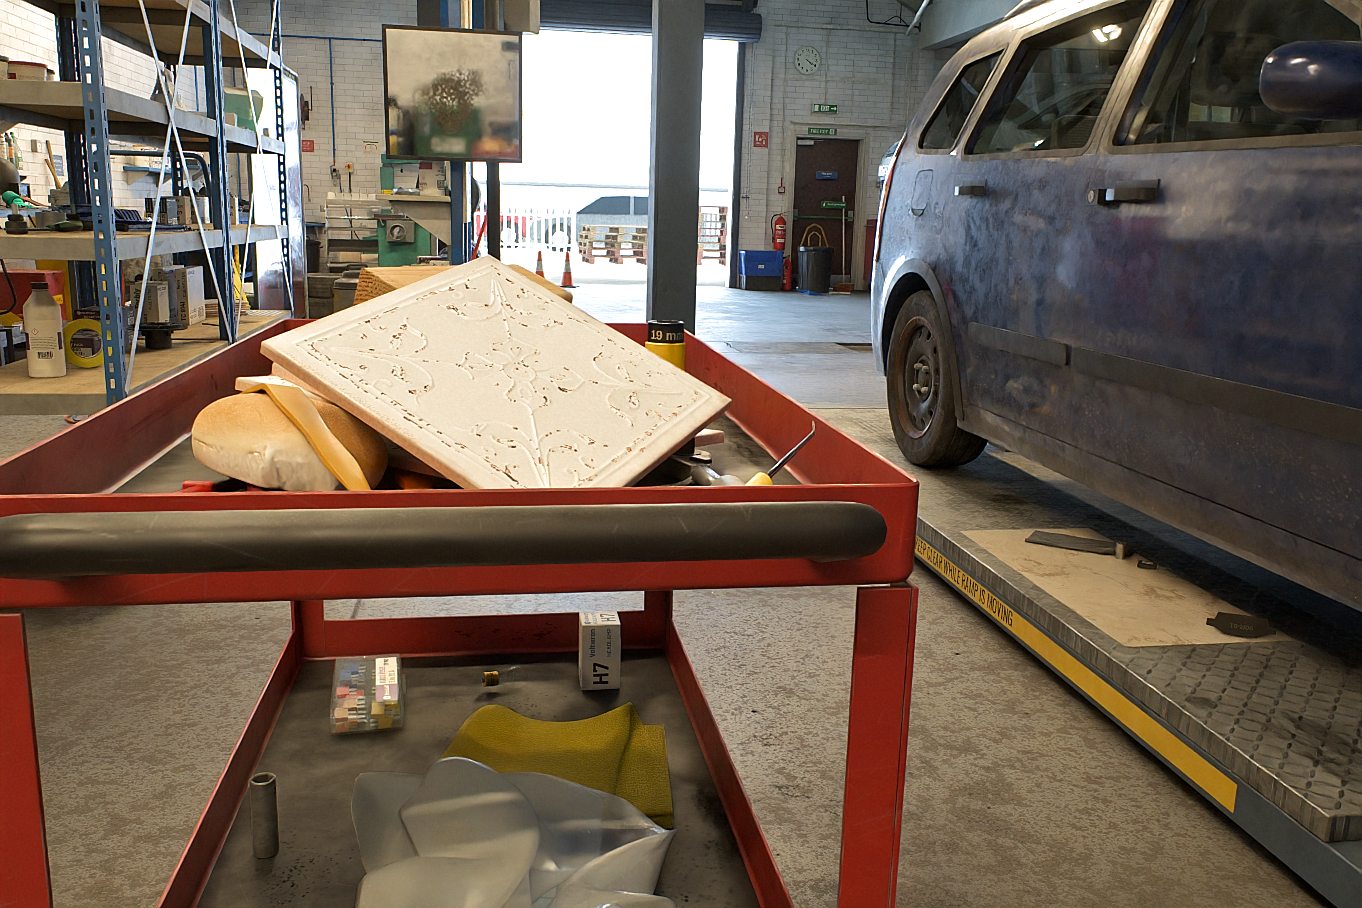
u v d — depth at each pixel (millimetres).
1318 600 2981
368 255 12159
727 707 2229
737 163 14852
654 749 1028
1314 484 1899
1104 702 2149
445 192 5590
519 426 609
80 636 2496
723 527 414
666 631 1295
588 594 2865
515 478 572
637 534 409
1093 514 3177
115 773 1905
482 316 688
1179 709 1912
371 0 13799
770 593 2912
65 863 1644
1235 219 2052
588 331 716
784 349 8321
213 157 3580
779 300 13233
